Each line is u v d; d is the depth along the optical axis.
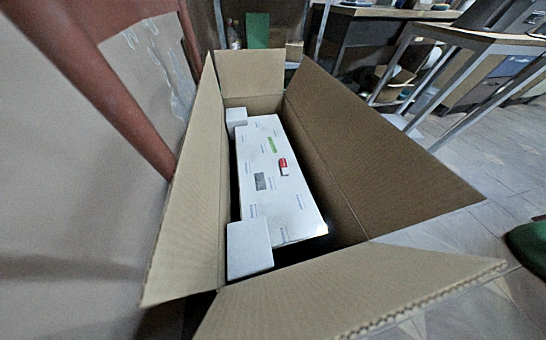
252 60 0.494
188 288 0.127
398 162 0.225
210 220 0.210
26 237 0.180
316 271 0.173
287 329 0.095
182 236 0.131
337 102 0.348
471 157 1.206
